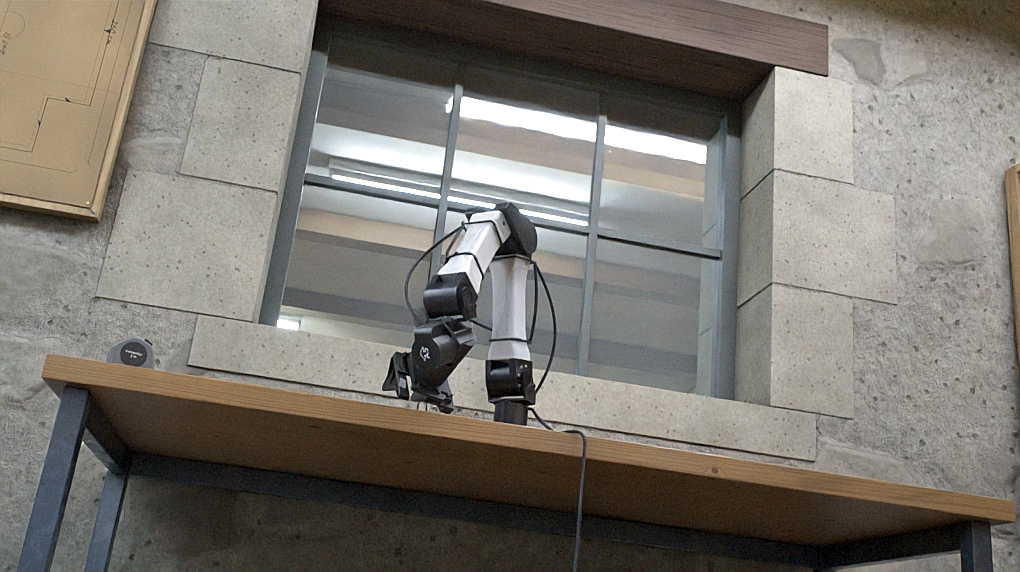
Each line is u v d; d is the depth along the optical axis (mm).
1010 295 2872
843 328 2725
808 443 2596
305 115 2843
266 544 2257
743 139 3096
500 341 1908
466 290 1740
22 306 2310
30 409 2245
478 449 1773
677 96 3117
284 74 2622
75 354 2301
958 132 3016
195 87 2564
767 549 2391
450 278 1782
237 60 2610
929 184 2935
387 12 2910
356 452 1919
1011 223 2909
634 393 2542
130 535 2206
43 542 1563
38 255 2353
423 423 1711
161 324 2361
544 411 2479
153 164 2478
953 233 2898
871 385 2691
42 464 2214
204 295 2400
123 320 2346
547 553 2378
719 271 2981
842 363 2691
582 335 2822
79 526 2191
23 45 2467
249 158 2531
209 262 2427
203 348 2359
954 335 2792
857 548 2267
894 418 2675
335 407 1690
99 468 2236
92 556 2085
